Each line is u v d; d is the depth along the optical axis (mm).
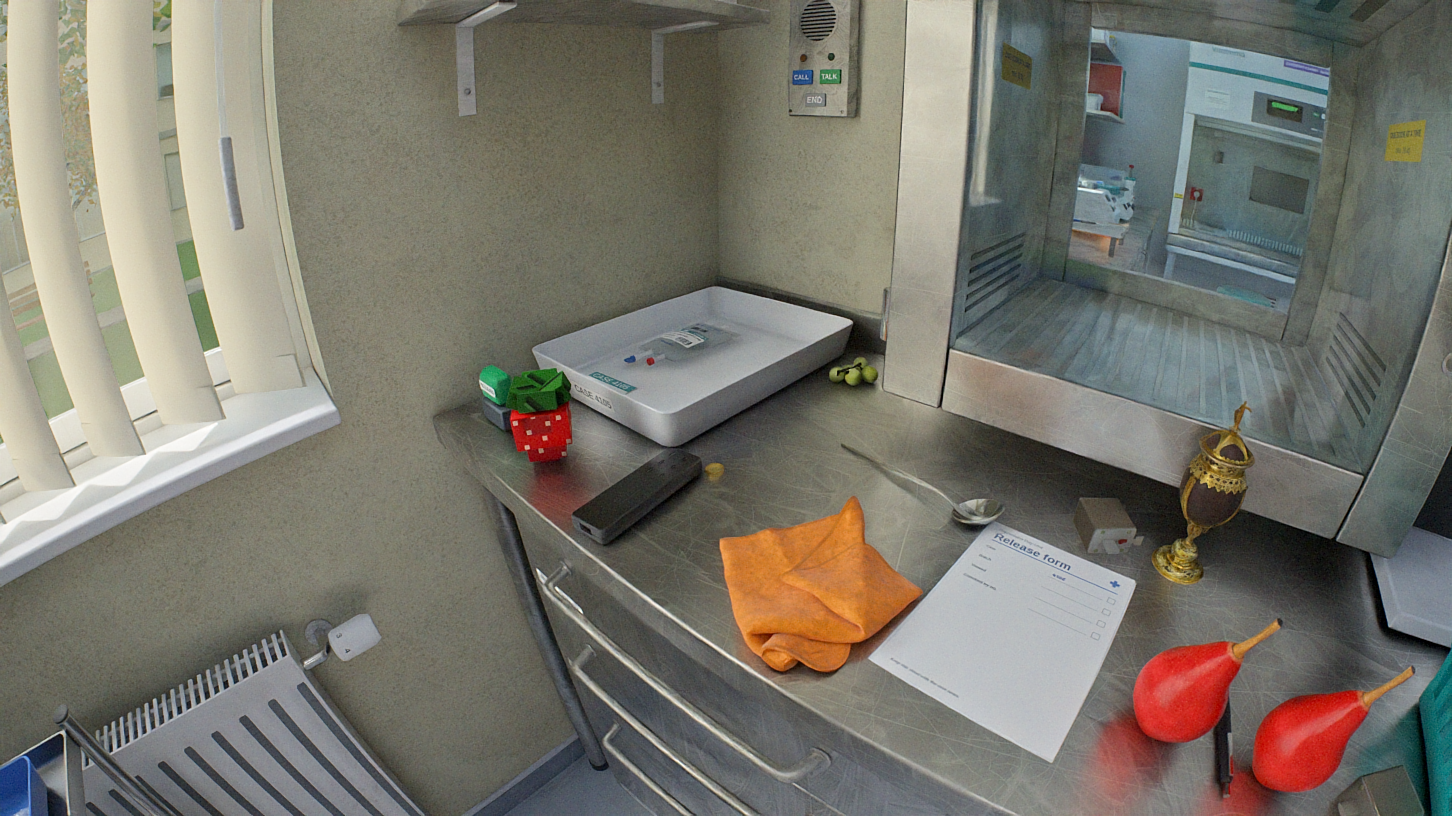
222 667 458
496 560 826
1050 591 444
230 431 481
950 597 444
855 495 573
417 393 662
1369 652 321
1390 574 364
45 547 246
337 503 591
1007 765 304
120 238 344
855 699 358
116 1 237
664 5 619
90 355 319
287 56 405
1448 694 218
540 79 674
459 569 770
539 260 766
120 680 327
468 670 813
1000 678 367
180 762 343
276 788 464
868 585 434
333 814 540
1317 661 330
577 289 834
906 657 389
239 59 377
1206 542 485
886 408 741
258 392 572
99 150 297
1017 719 334
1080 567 468
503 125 655
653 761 690
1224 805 246
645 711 610
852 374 785
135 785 229
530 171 711
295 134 445
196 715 373
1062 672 367
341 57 456
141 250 360
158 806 246
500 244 708
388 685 685
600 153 793
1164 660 298
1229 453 391
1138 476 597
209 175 414
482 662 835
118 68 271
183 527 416
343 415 581
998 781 294
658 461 586
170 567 401
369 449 619
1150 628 396
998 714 339
